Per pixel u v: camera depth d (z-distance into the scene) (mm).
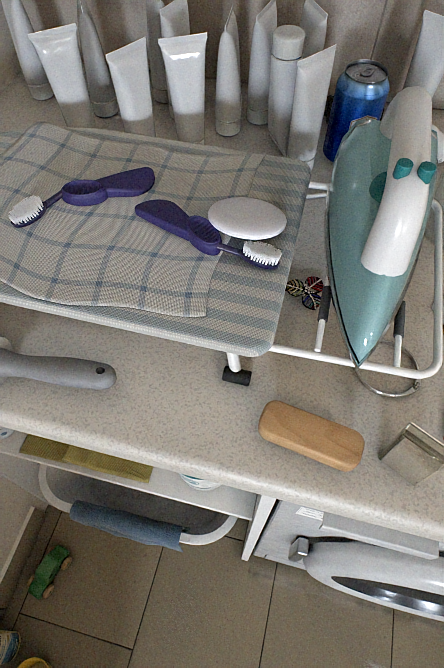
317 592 1145
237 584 1156
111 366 443
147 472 809
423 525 395
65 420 445
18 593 1149
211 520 1232
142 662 1072
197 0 670
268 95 656
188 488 798
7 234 465
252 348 393
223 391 460
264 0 648
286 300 520
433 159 429
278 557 1072
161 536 980
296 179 507
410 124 354
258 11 662
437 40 568
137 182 489
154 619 1117
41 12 743
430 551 503
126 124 586
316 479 413
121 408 451
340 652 1079
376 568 633
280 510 639
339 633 1099
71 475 1174
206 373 471
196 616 1120
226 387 462
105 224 472
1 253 451
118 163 523
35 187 503
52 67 567
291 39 528
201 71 562
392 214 331
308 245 564
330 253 449
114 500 1263
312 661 1071
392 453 397
